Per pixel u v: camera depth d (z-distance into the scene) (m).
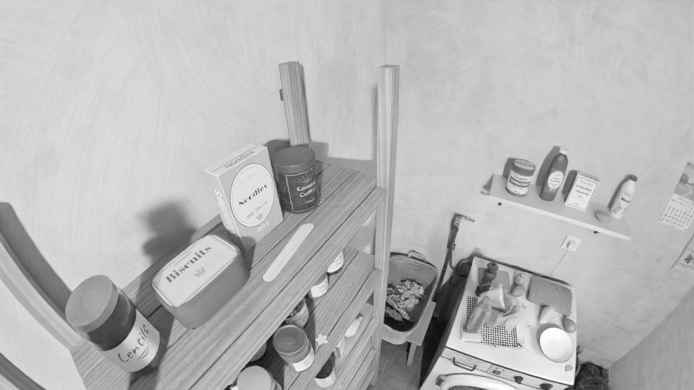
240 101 0.576
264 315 0.377
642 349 1.000
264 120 0.659
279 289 0.418
